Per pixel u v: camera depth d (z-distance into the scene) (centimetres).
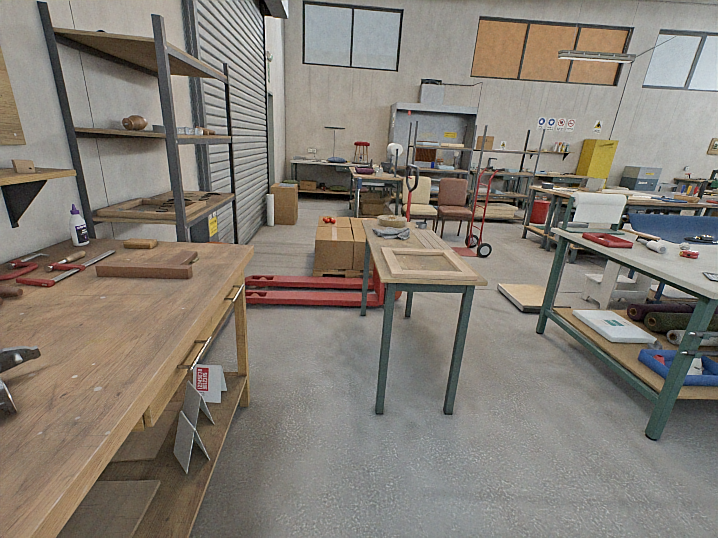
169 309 105.5
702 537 143.5
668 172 953.6
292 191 572.3
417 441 177.3
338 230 389.8
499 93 861.8
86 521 113.2
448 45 821.1
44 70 147.7
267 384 210.6
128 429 68.2
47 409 66.9
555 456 174.5
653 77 881.8
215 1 330.1
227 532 132.8
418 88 846.6
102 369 78.3
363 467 161.5
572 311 275.9
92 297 110.0
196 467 134.3
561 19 819.1
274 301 302.5
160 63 153.0
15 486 53.0
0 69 127.1
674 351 216.3
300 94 835.1
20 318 96.4
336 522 138.2
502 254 499.6
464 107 790.5
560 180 867.5
